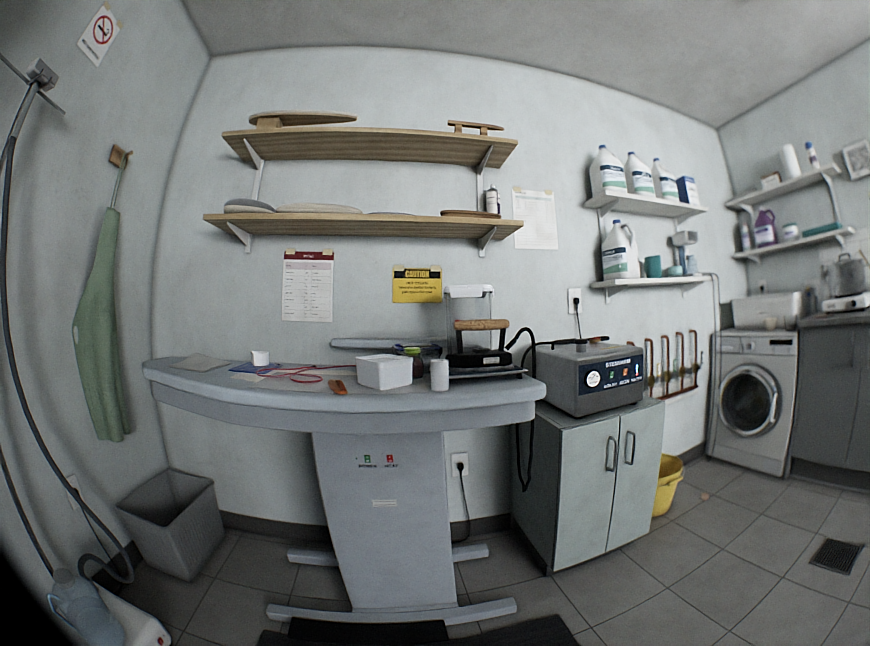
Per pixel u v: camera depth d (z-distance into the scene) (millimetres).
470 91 1484
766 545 543
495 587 753
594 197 1427
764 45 1072
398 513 680
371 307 1201
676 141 1850
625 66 1545
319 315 1139
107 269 588
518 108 1537
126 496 440
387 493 686
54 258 366
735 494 976
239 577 537
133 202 784
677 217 1681
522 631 515
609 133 1675
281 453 987
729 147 1956
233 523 821
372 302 1205
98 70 415
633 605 542
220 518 759
